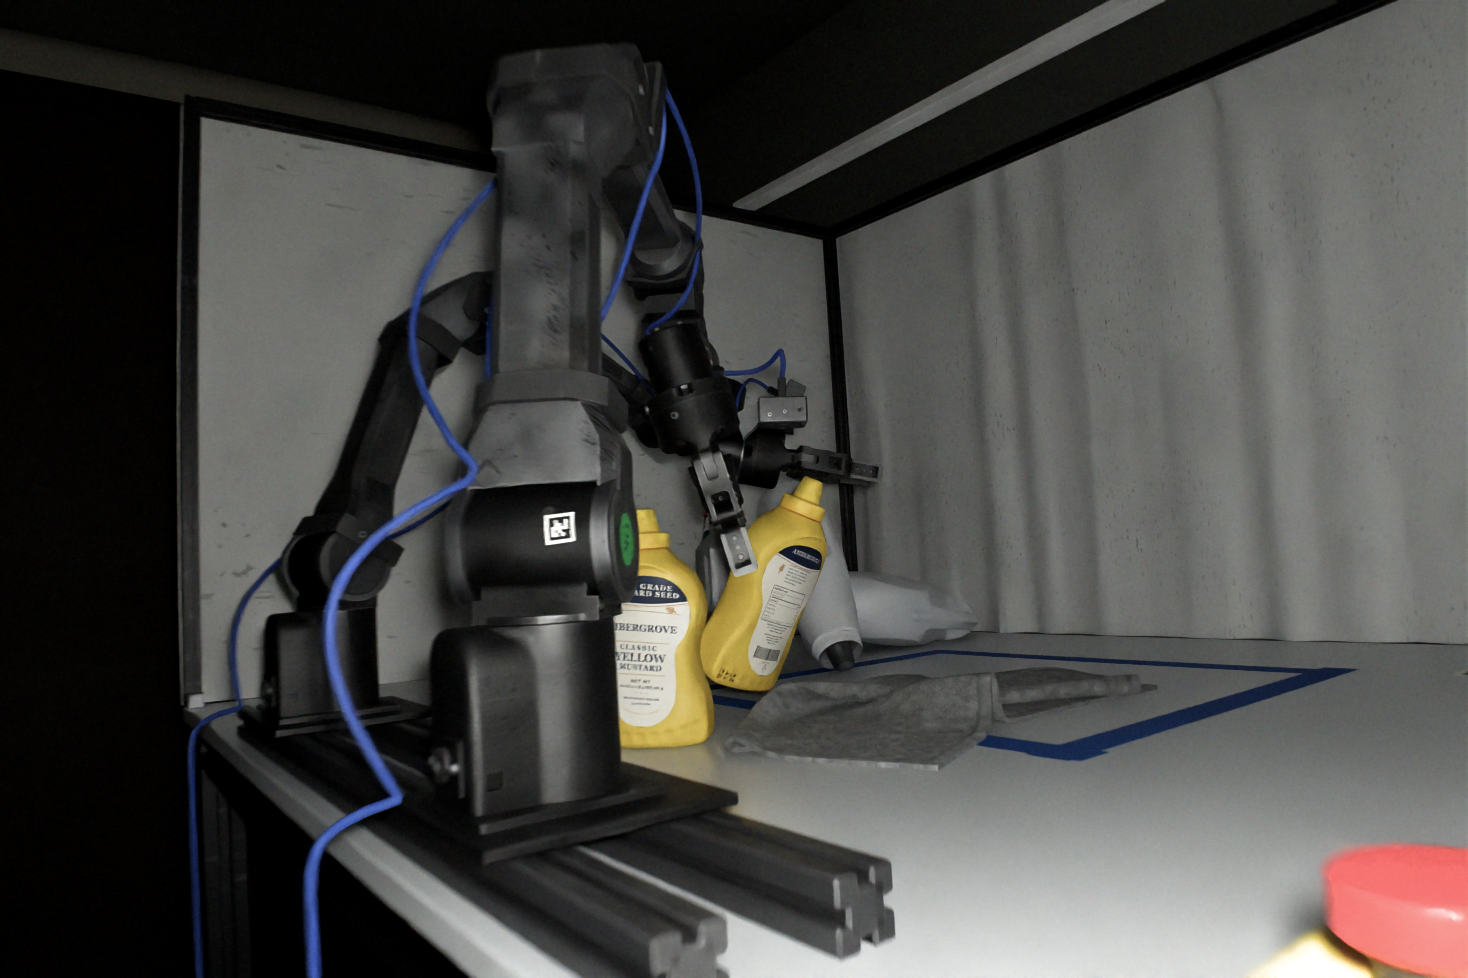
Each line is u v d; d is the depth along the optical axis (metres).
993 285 1.583
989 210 1.590
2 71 2.021
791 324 1.818
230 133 1.251
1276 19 1.319
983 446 1.590
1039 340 1.508
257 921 2.173
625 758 0.720
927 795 0.562
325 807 0.606
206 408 1.210
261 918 2.179
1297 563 1.185
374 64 2.327
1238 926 0.342
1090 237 1.430
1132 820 0.484
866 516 1.814
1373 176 1.121
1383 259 1.114
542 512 0.448
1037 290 1.511
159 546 2.133
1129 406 1.385
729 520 0.769
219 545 1.202
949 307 1.656
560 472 0.458
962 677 0.771
